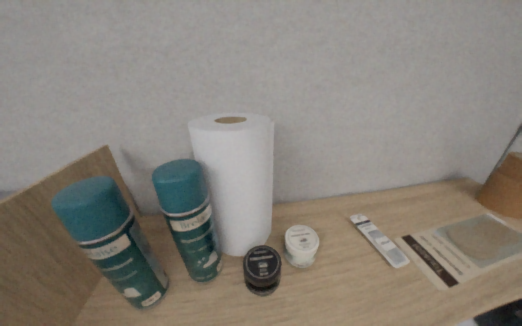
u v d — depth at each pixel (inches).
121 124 11.08
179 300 8.40
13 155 10.59
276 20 9.76
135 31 8.89
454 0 10.26
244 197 8.79
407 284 8.77
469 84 13.71
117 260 6.03
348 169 15.94
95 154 9.77
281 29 10.03
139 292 7.13
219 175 8.05
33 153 10.80
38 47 8.23
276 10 9.51
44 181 6.63
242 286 9.19
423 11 10.42
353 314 7.71
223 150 7.41
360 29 10.57
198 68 10.35
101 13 8.17
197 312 7.93
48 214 6.66
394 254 10.19
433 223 12.86
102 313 7.46
